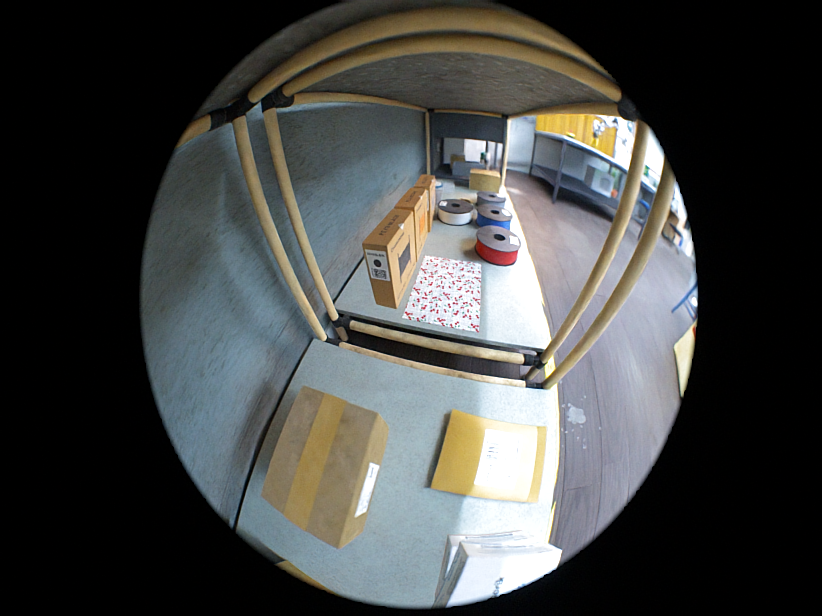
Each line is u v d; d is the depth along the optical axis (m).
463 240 0.868
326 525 0.160
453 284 0.676
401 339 0.575
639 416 0.362
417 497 0.284
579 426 0.441
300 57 0.099
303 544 0.174
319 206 0.534
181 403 0.144
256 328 0.371
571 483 0.324
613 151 1.601
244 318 0.333
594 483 0.289
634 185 0.144
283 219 0.409
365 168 0.738
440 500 0.277
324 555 0.168
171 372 0.134
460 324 0.565
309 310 0.479
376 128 0.728
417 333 0.747
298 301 0.444
